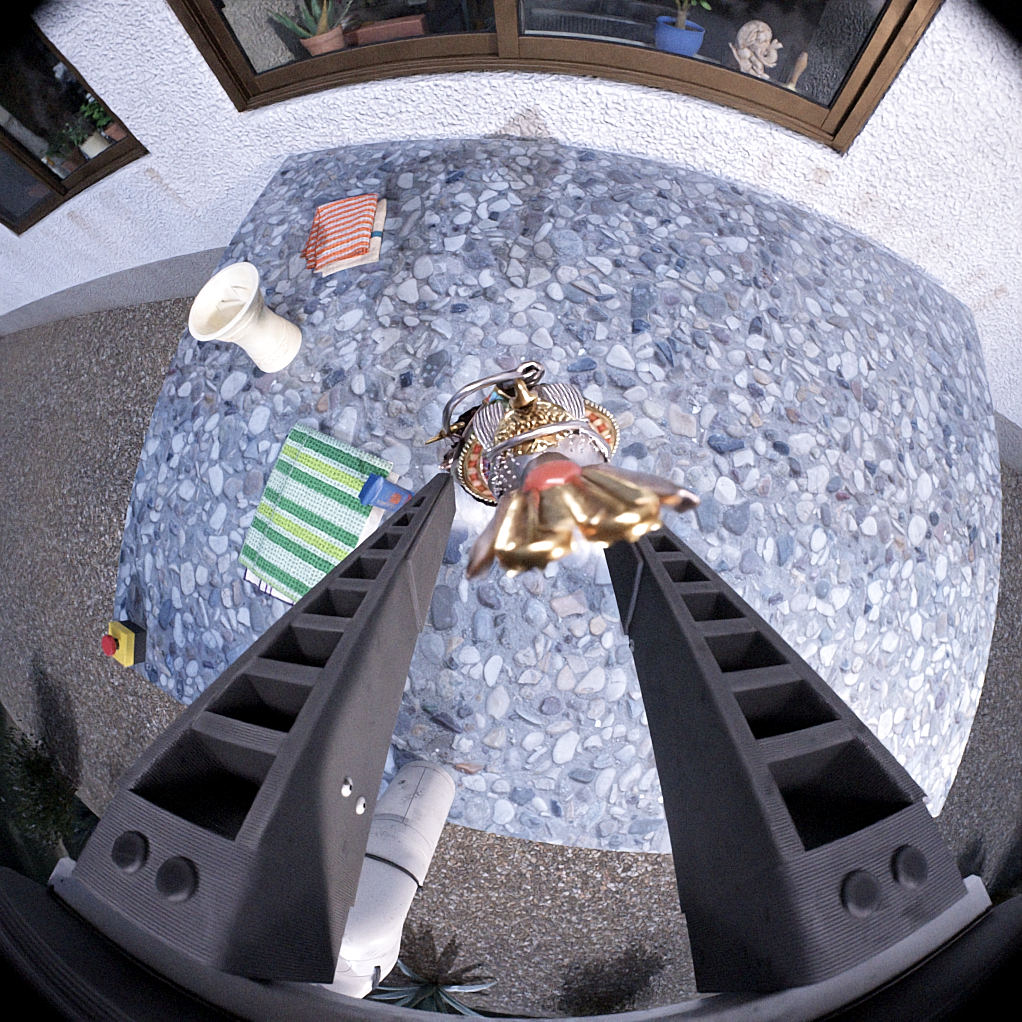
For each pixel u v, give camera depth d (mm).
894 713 450
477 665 518
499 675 514
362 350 592
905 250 608
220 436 592
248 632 543
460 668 518
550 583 527
